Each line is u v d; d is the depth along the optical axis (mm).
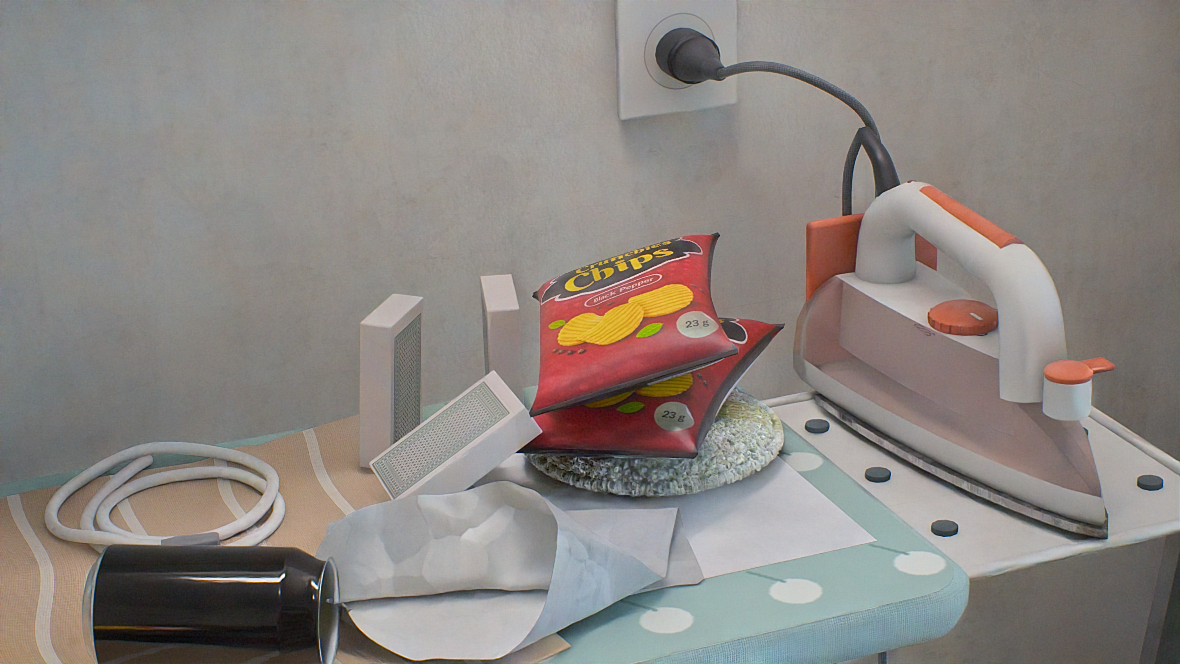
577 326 1302
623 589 1189
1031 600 1764
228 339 1443
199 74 1379
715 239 1393
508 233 1492
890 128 1574
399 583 1200
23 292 1383
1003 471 1331
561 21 1456
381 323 1334
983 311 1393
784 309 1591
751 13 1505
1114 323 1704
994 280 1324
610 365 1265
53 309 1393
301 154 1420
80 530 1276
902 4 1545
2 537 1300
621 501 1319
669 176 1522
